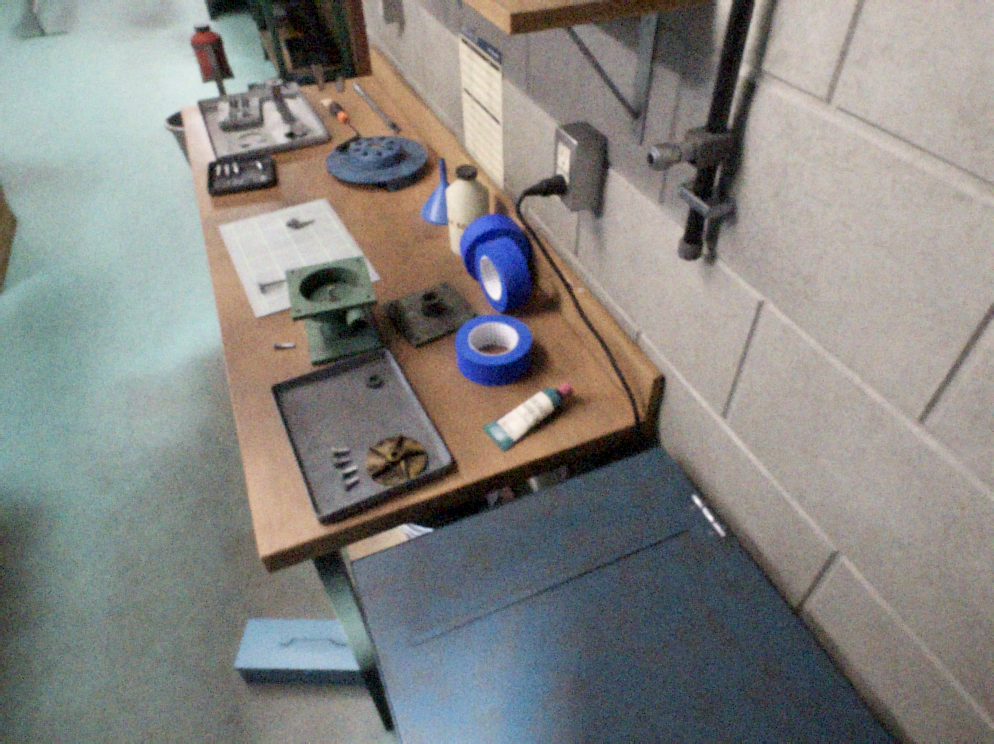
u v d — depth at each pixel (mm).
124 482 2027
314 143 1687
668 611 770
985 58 429
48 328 2573
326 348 1104
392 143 1598
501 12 583
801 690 704
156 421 2210
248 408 1022
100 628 1690
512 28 578
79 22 5481
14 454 2113
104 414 2236
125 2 5900
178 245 2994
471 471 928
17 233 3085
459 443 965
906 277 530
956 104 454
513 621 763
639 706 694
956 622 584
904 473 590
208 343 2497
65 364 2421
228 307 1207
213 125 1786
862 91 518
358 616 1122
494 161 1325
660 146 639
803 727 678
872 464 622
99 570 1810
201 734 1505
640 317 956
